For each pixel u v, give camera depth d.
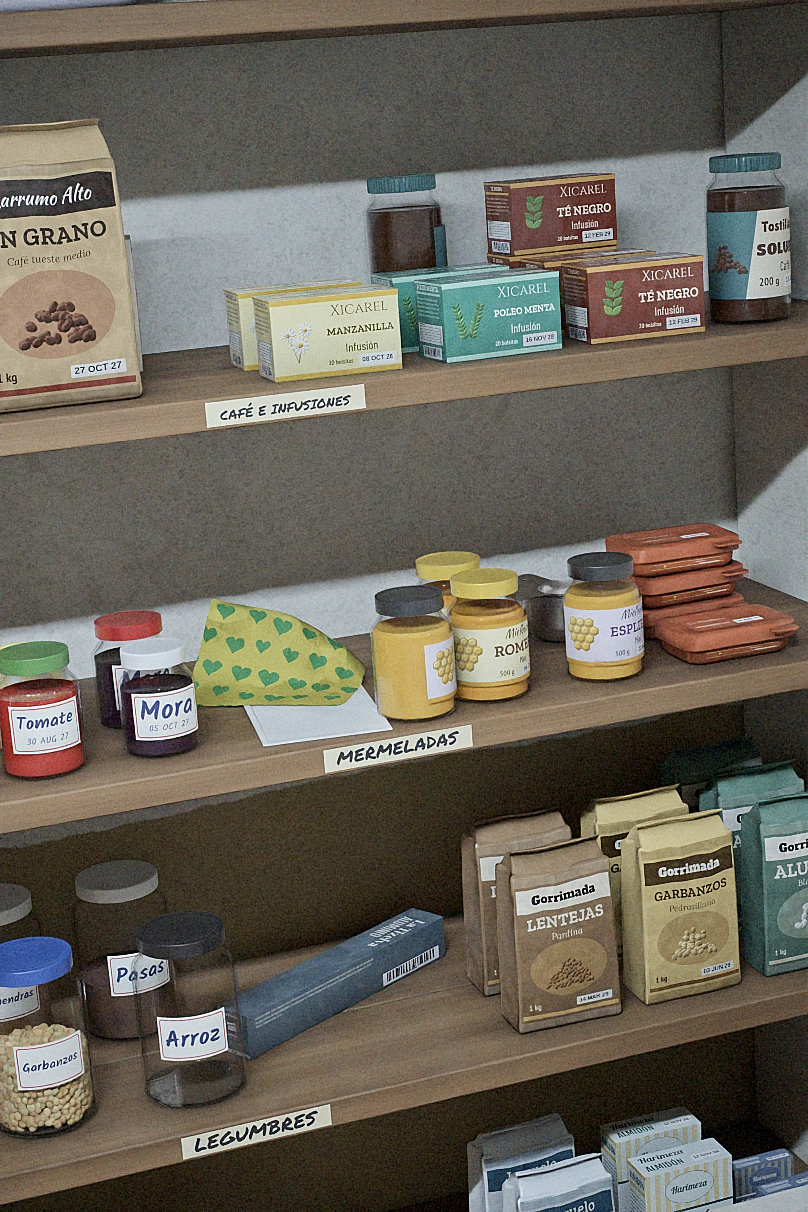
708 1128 2.699
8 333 1.849
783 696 2.469
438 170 2.311
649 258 2.069
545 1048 2.139
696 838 2.201
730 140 2.393
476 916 2.256
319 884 2.443
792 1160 2.388
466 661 2.071
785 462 2.383
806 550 2.368
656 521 2.493
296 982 2.222
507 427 2.403
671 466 2.485
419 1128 2.555
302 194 2.264
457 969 2.342
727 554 2.264
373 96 2.269
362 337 1.956
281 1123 2.050
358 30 1.991
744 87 2.346
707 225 2.111
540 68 2.327
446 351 1.983
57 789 1.915
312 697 2.127
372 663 2.254
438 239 2.171
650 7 1.943
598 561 2.118
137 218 2.209
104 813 1.923
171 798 1.942
